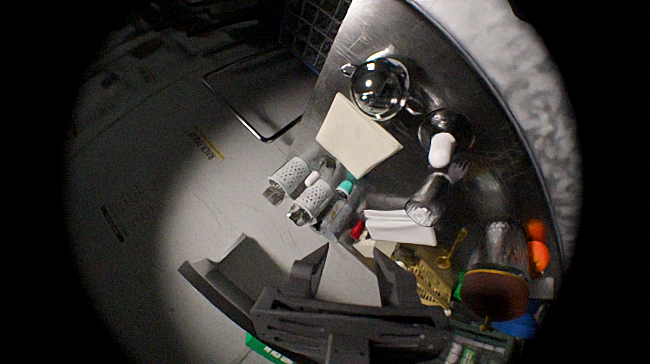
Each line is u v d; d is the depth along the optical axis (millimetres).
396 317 99
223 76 819
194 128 680
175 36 779
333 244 759
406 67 185
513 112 190
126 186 502
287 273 650
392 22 186
